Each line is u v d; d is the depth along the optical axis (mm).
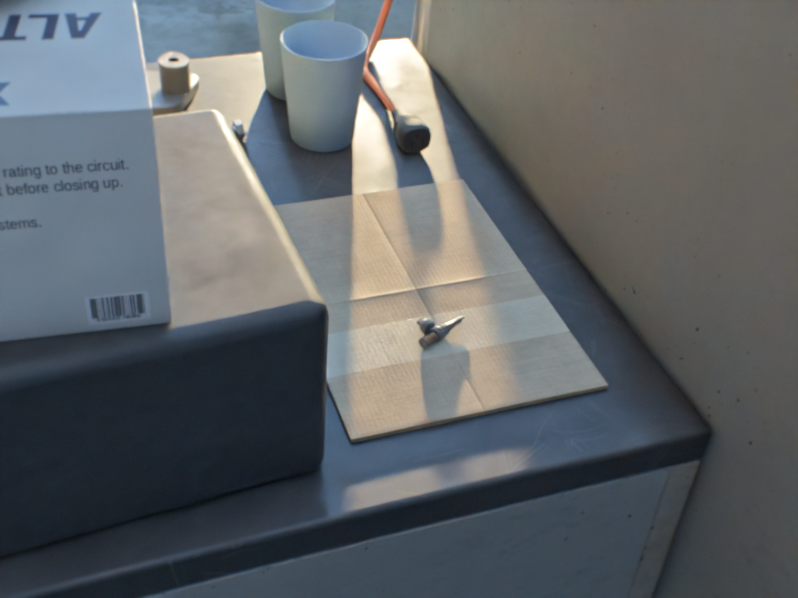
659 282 833
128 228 561
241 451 675
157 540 673
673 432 777
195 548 670
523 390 794
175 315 614
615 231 885
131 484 654
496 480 731
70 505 645
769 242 700
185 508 694
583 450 757
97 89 531
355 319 846
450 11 1148
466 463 740
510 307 871
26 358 579
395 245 928
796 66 651
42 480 623
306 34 1041
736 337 750
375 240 932
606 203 892
